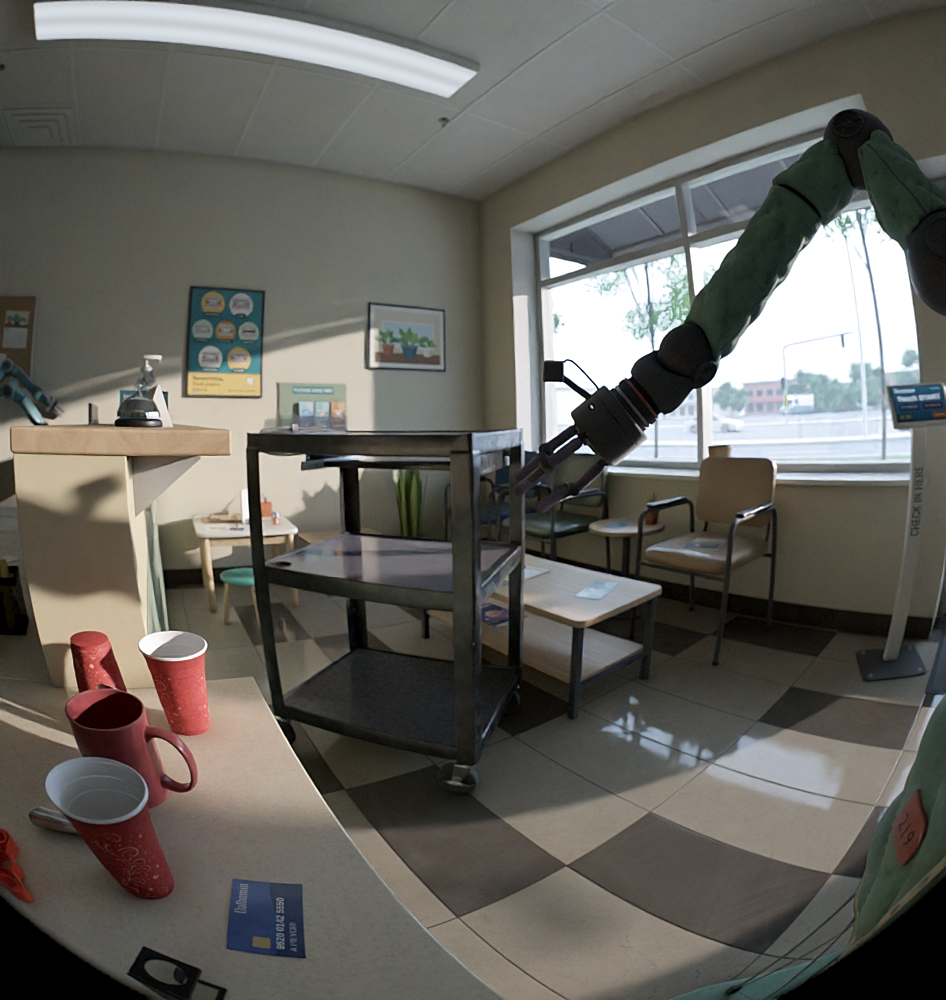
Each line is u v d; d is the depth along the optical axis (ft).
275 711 4.420
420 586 4.169
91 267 9.070
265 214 11.372
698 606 8.392
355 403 12.374
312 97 8.971
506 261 13.664
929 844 0.273
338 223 12.385
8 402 7.863
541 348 13.709
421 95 9.238
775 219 1.597
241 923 0.551
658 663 6.376
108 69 6.544
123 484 1.719
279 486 11.217
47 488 1.531
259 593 4.501
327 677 5.195
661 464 10.410
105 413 9.170
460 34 7.342
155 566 4.537
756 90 7.310
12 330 7.940
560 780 3.953
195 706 1.399
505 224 13.713
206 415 10.434
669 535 9.187
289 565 4.652
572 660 5.251
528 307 13.649
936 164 4.842
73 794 0.611
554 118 10.119
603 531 8.497
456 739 3.816
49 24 4.538
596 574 6.873
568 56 7.885
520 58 8.025
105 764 0.724
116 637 1.608
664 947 1.487
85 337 8.983
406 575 4.494
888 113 5.209
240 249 11.024
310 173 12.021
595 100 9.300
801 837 2.191
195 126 9.295
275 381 11.350
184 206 10.288
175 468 2.214
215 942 0.451
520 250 13.653
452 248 14.154
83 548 1.590
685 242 9.906
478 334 14.421
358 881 0.800
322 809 1.101
